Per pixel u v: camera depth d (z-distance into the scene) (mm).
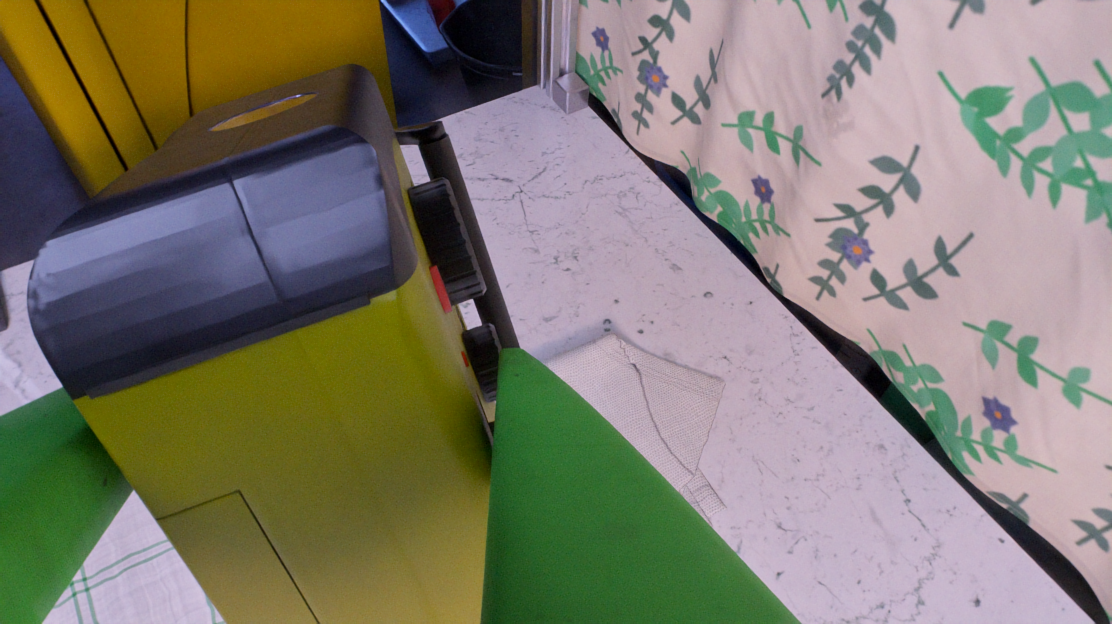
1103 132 388
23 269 653
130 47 1137
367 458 116
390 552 124
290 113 123
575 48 773
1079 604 607
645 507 93
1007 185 450
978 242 483
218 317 102
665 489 97
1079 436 466
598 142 768
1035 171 430
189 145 122
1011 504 538
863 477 556
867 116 502
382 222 103
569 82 782
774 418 583
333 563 122
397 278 105
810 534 529
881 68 475
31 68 1061
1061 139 409
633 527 89
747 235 678
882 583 510
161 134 1256
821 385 602
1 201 1801
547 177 736
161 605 488
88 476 109
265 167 100
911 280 549
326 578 123
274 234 101
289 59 1339
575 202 717
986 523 537
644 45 679
